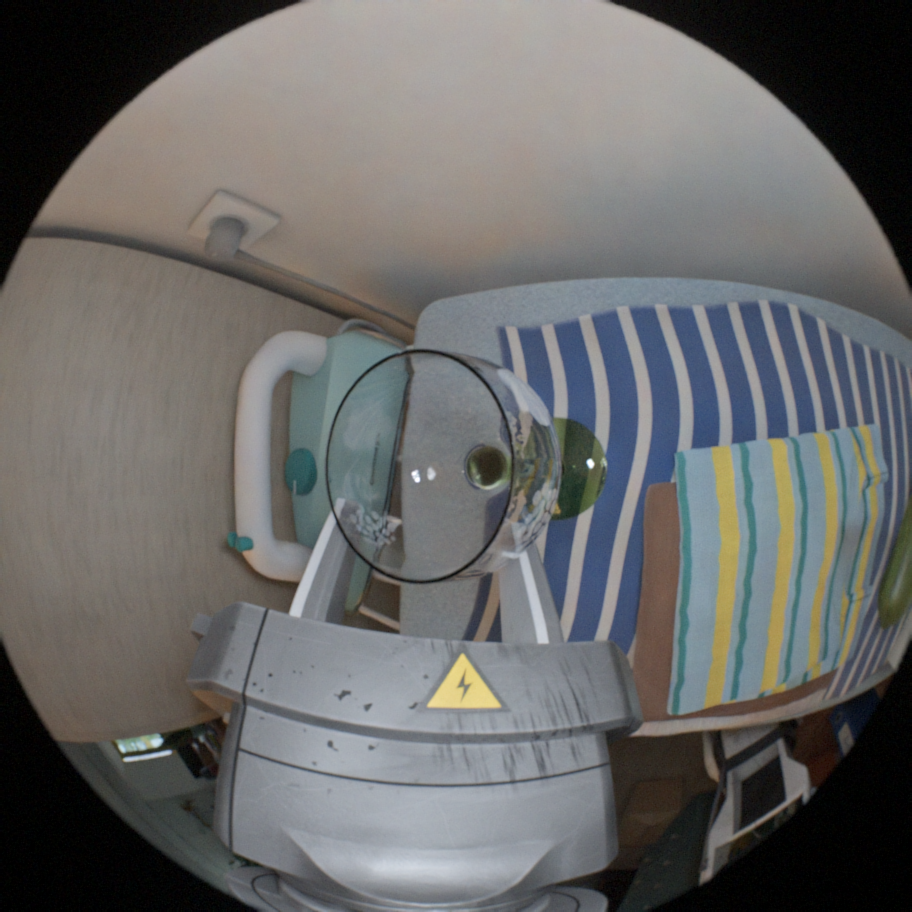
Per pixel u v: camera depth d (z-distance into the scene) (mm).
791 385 155
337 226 278
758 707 129
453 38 67
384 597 619
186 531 305
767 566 140
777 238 158
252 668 54
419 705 57
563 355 241
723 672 142
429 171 206
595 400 231
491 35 62
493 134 160
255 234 255
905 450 71
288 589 434
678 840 446
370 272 381
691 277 294
